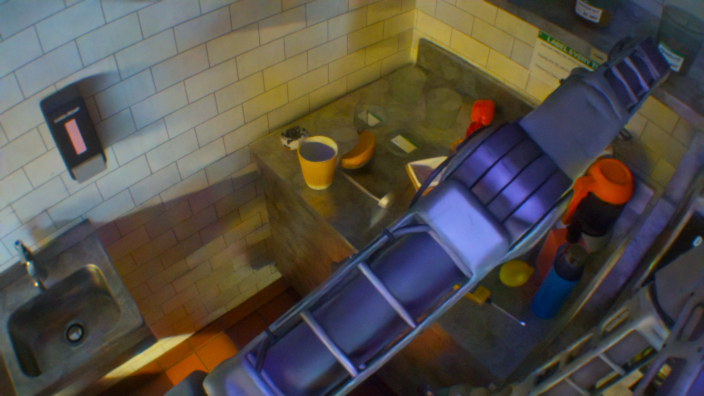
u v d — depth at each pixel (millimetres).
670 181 1152
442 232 424
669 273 513
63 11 839
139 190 1280
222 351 1917
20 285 1087
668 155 1127
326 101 1606
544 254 1101
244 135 1445
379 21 1539
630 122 1185
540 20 944
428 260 431
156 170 1284
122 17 952
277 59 1353
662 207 1185
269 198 1560
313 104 1572
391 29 1603
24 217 1041
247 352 419
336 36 1454
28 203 1031
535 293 1097
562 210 423
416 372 1343
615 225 1238
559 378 607
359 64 1604
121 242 1335
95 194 1176
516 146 429
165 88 1152
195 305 1765
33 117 925
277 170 1347
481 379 1069
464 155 438
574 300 1082
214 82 1250
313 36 1391
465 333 1030
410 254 437
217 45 1184
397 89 1608
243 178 1553
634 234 1340
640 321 520
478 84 1542
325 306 447
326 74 1528
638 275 802
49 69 892
